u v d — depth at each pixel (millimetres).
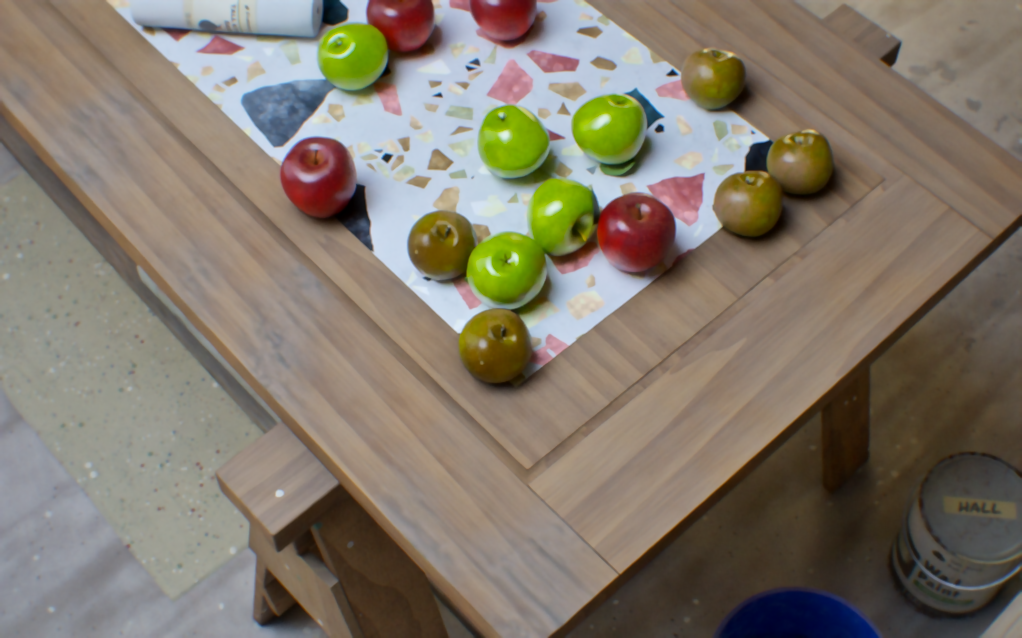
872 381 2189
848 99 1521
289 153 1384
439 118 1507
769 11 1599
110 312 2241
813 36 1577
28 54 1546
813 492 2076
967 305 2275
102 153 1461
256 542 1518
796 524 2045
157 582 1976
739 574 1999
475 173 1464
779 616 1792
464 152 1480
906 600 1972
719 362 1324
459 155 1477
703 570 2002
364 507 1266
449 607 1969
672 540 1250
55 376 2170
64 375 2171
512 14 1517
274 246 1394
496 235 1335
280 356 1320
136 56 1558
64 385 2161
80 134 1477
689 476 1254
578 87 1536
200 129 1496
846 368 1322
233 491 1278
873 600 1977
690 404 1297
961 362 2211
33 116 1492
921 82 2563
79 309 2244
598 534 1221
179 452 2097
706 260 1405
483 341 1275
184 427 2122
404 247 1407
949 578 1862
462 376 1323
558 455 1267
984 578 1844
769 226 1396
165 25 1561
